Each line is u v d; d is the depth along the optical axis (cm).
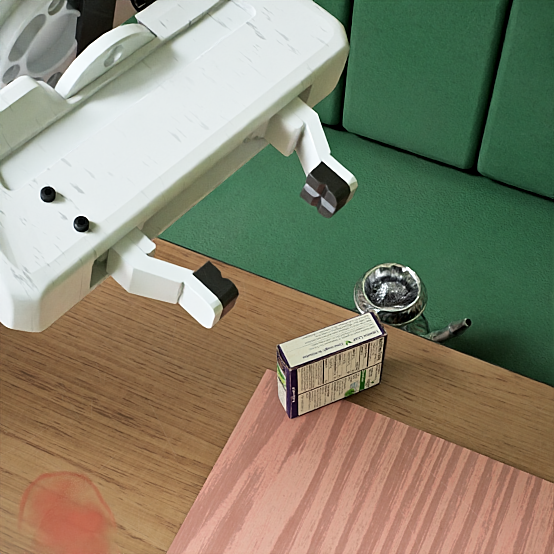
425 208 139.8
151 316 96.9
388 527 84.9
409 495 86.4
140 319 96.7
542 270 133.7
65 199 42.1
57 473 88.2
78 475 88.1
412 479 87.2
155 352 94.7
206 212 139.9
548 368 125.6
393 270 113.7
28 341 95.6
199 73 46.3
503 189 142.4
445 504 85.9
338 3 132.9
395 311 110.0
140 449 89.3
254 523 85.3
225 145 45.1
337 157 145.2
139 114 44.7
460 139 138.4
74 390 92.6
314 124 47.3
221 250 136.3
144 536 85.0
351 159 145.0
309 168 47.9
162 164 43.8
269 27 48.4
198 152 44.4
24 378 93.4
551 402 91.2
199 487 87.3
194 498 86.7
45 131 43.7
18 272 40.1
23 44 46.2
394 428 89.8
